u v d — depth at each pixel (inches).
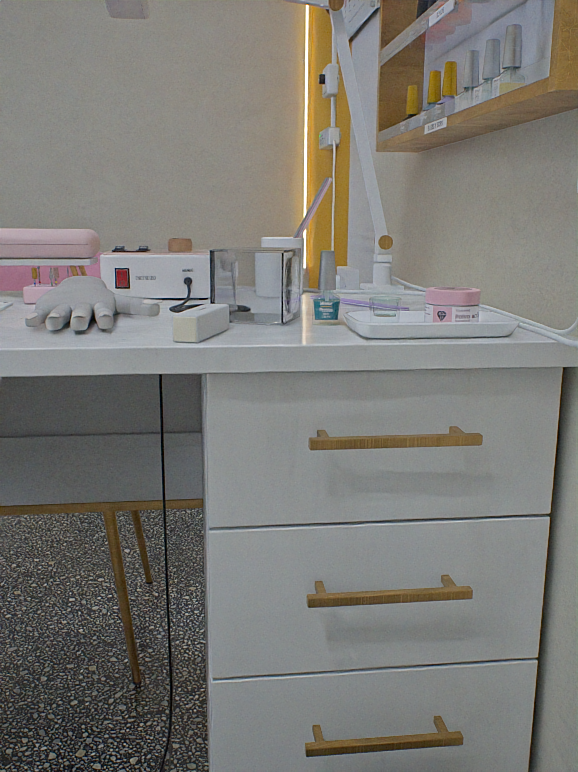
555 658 31.12
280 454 28.34
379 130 46.79
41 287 37.86
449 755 32.09
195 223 93.11
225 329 29.74
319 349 26.85
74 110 88.74
